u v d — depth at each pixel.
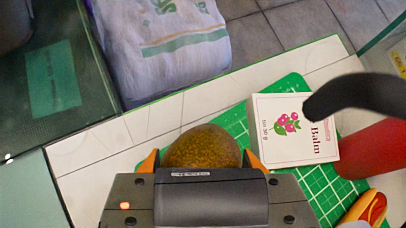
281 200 0.175
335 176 0.346
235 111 0.349
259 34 1.468
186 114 0.344
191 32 0.937
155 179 0.161
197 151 0.256
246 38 1.450
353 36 1.570
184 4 0.950
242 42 1.441
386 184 0.359
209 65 0.975
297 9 1.552
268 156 0.312
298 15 1.542
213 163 0.253
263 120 0.322
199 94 0.353
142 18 0.899
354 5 1.642
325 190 0.340
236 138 0.341
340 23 1.579
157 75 0.918
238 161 0.272
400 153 0.240
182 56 0.933
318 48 0.397
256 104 0.326
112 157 0.319
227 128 0.342
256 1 1.522
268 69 0.376
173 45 0.922
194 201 0.154
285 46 1.473
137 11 0.899
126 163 0.320
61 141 0.314
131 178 0.192
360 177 0.321
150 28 0.907
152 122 0.336
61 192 0.300
